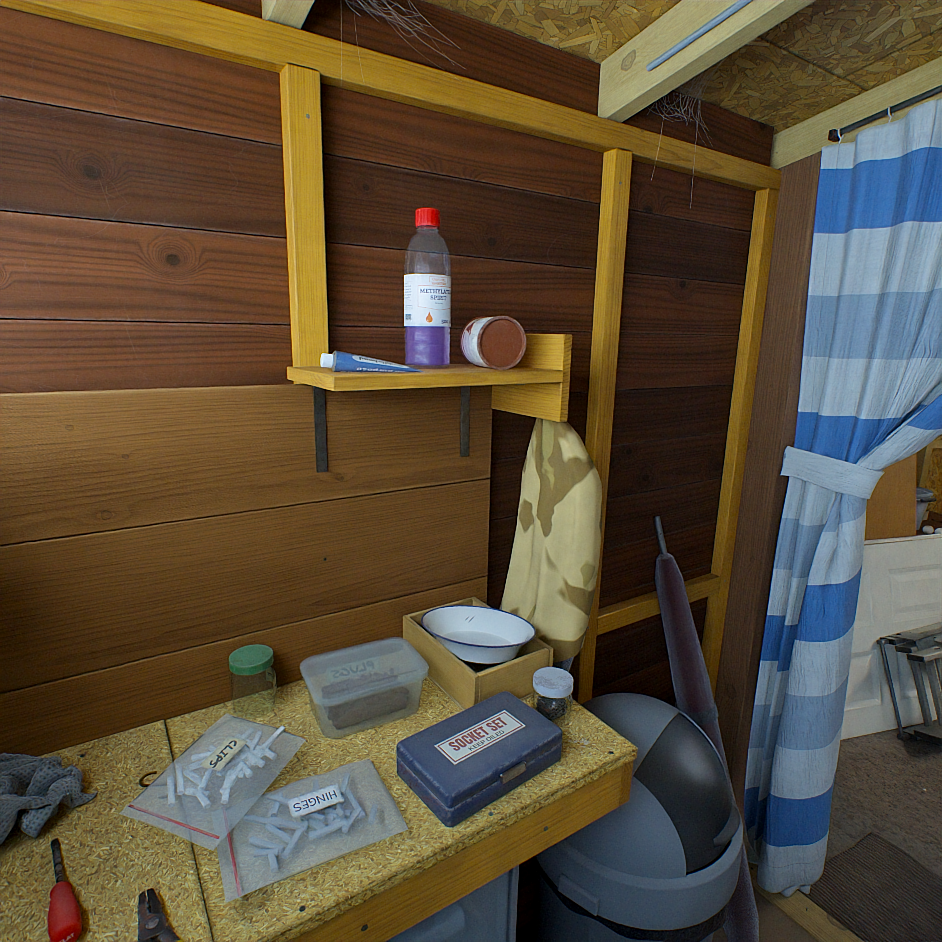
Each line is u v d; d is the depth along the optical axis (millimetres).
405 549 1004
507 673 871
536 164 1046
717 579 1570
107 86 700
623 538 1378
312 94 794
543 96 1025
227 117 774
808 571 1469
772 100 1262
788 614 1493
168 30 694
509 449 1141
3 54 645
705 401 1441
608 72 1063
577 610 961
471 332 867
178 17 697
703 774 1010
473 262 1016
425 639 950
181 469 788
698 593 1535
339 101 846
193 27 707
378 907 611
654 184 1208
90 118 697
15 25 646
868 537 2551
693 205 1282
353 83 824
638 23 978
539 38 997
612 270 1149
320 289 852
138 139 727
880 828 1936
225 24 724
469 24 926
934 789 2109
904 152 1180
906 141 1168
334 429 893
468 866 672
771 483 1478
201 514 813
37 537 715
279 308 858
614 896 955
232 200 797
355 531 946
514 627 977
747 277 1423
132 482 759
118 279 745
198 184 772
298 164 802
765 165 1386
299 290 837
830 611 1354
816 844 1477
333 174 861
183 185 763
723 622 1631
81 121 694
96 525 747
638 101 1035
